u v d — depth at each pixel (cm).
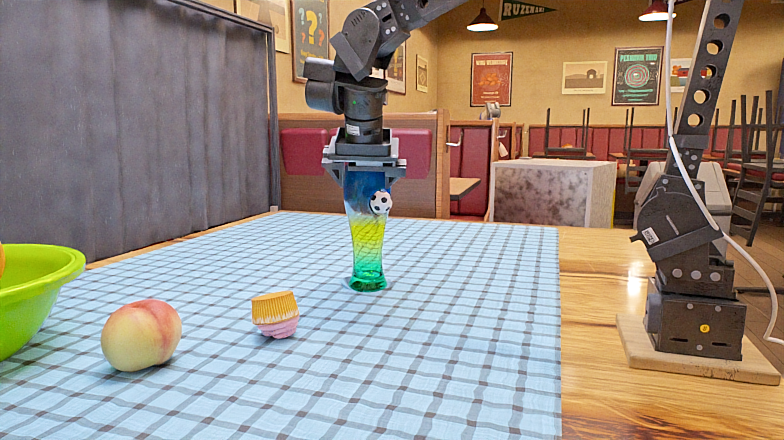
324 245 120.9
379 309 78.5
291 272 98.4
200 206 138.5
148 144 119.1
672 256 59.8
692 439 46.2
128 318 56.3
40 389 54.3
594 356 62.9
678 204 58.8
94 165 106.4
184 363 60.3
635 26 595.3
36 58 92.4
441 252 114.4
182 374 57.7
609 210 257.5
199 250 115.6
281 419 48.9
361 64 69.9
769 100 269.2
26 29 90.6
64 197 100.6
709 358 59.0
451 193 216.6
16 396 52.9
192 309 78.2
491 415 49.7
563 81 625.4
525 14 626.8
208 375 57.5
